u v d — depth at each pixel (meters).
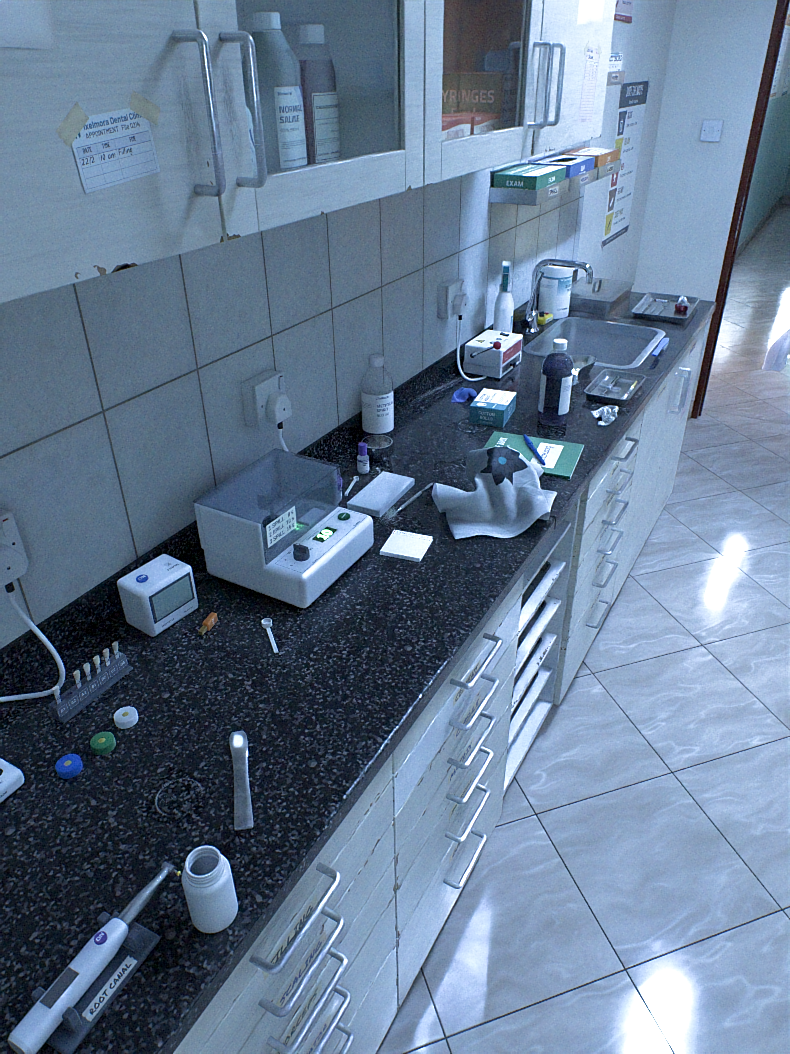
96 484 1.130
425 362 1.985
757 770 2.030
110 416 1.120
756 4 3.090
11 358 0.959
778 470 3.493
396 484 1.544
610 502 2.006
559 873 1.780
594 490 1.793
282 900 0.825
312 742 0.982
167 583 1.150
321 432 1.632
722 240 3.548
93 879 0.821
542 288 2.535
